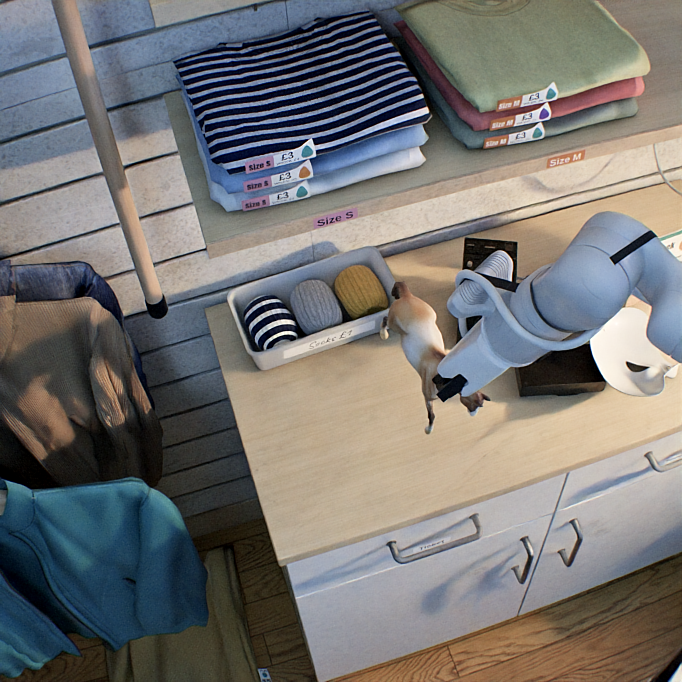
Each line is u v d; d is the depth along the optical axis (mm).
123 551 1281
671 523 1696
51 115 1097
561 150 1026
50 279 1218
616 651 1858
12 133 1097
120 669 1885
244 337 1420
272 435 1323
